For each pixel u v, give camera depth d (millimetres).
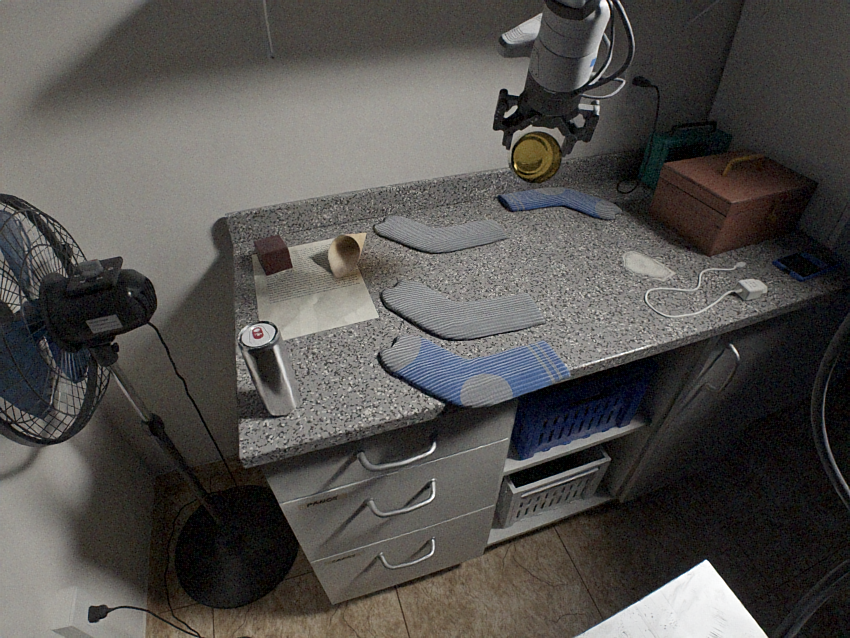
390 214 1117
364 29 867
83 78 767
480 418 800
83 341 746
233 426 1466
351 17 846
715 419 1180
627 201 1155
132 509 1284
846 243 1008
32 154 813
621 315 830
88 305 708
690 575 491
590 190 1202
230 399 1386
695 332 793
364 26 863
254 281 929
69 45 727
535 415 942
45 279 708
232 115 893
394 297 863
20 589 749
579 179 1222
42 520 872
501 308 833
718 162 1022
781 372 1135
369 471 801
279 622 1233
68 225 919
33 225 820
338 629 1220
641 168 1217
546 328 808
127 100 814
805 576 1256
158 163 904
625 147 1237
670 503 1468
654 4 997
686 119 1237
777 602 1211
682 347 975
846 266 936
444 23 903
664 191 1034
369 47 891
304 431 657
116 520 1176
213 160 937
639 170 1264
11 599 718
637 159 1237
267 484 1559
